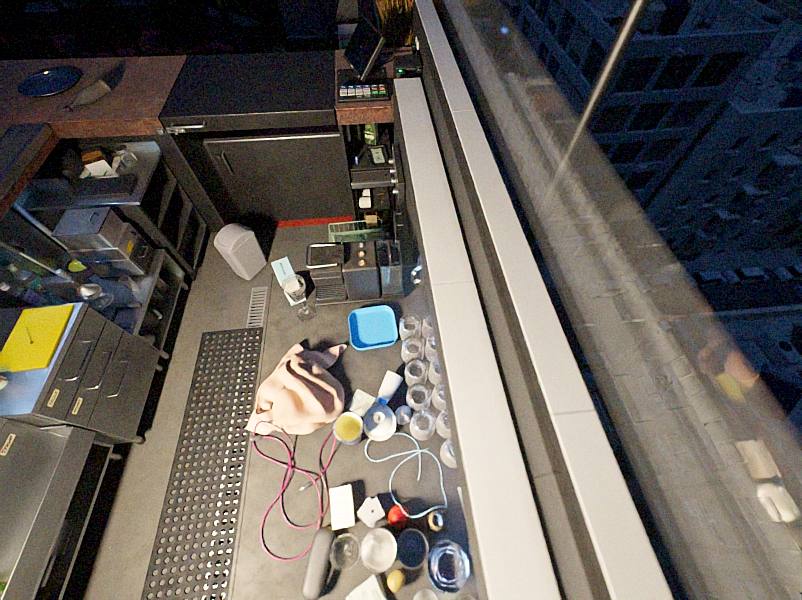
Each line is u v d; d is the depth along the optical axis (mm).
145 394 1921
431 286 1040
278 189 2566
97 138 2103
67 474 1438
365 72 1864
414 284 1441
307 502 1017
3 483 1302
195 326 2359
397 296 1376
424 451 1092
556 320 841
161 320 2189
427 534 976
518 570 672
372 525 957
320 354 1228
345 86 1868
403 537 965
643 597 566
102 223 1802
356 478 1051
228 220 2483
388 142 2336
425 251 1111
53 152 2040
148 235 2148
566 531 632
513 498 737
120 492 1828
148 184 2041
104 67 2034
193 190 2475
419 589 913
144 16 4379
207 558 1674
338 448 1096
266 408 1143
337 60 2103
